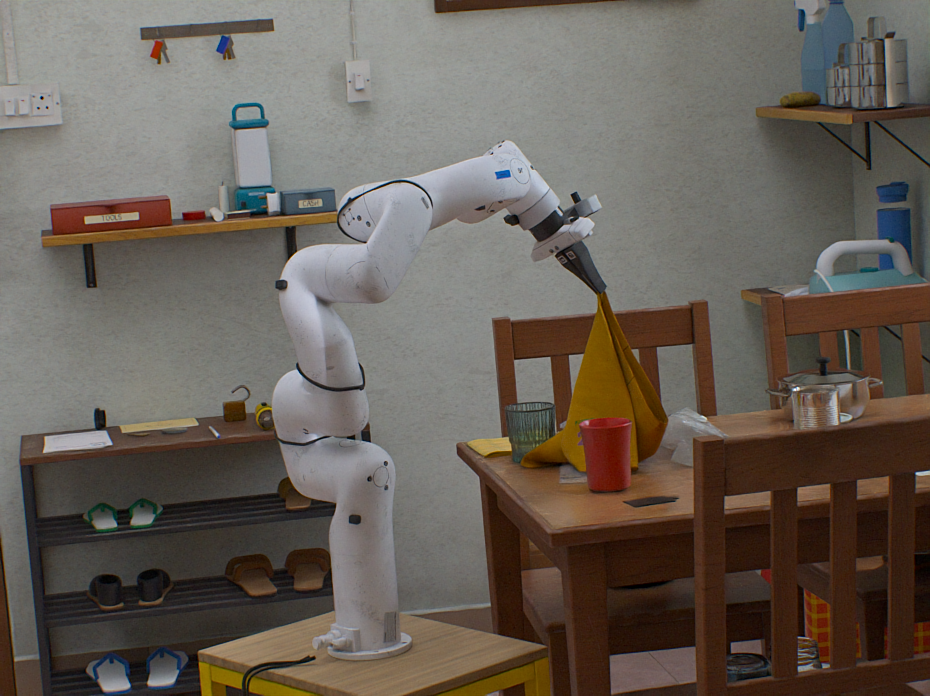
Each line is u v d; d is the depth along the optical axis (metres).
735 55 5.257
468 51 5.139
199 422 5.062
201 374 5.123
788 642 2.990
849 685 3.024
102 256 5.047
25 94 4.935
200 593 5.019
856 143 5.306
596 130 5.219
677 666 5.054
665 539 3.265
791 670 3.001
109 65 4.994
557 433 3.918
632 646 3.860
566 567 3.236
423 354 5.213
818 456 2.927
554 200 3.523
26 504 4.783
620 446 3.397
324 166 5.112
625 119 5.228
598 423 3.458
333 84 5.091
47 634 5.108
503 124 5.176
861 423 2.944
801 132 5.312
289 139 5.089
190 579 5.144
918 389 4.309
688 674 4.988
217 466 5.158
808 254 5.355
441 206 3.341
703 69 5.247
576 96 5.199
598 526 3.194
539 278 5.241
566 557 3.228
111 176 5.027
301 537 5.217
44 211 5.010
